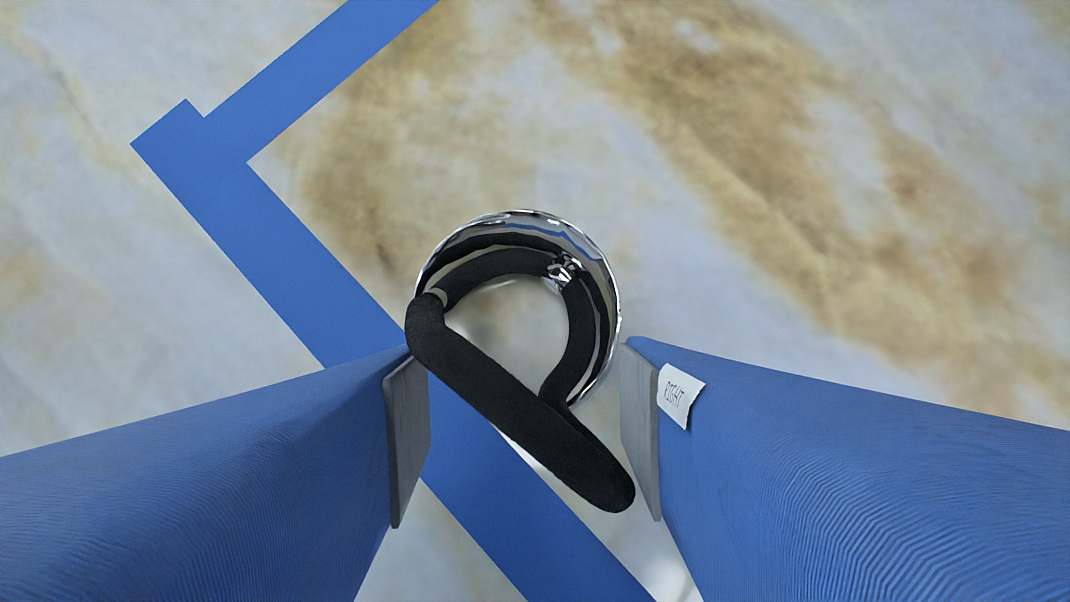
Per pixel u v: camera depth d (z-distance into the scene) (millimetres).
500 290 147
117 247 158
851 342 138
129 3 180
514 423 66
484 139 159
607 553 129
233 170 161
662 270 146
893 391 134
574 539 131
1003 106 151
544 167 156
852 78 156
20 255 159
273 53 171
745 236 147
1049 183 145
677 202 150
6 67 177
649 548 129
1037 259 140
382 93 165
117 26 178
